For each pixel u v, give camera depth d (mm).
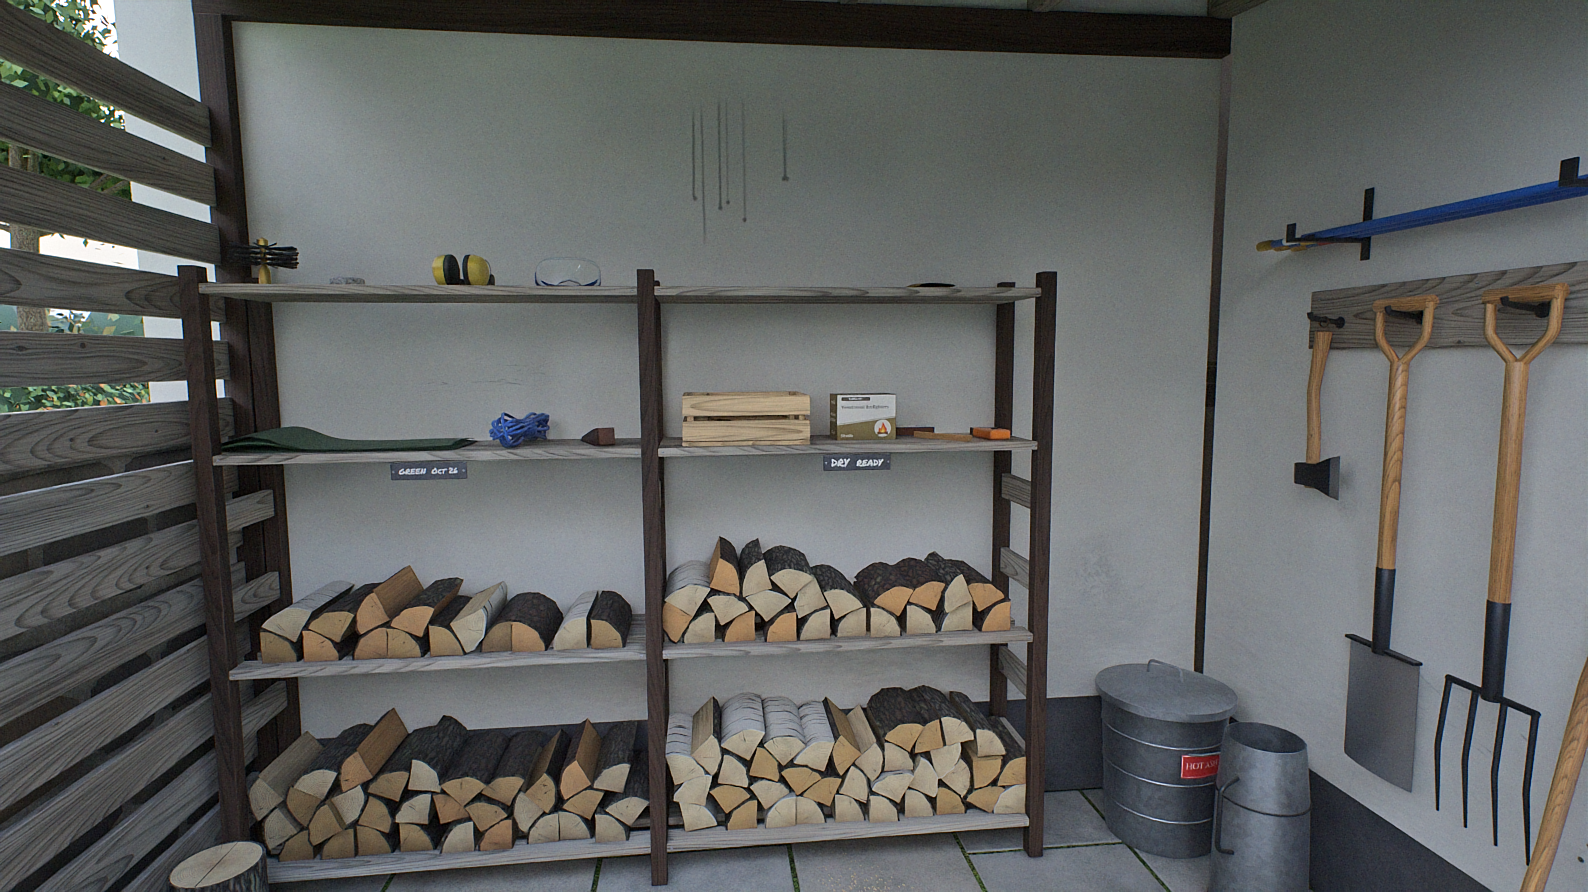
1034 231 2407
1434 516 1746
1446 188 1707
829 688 2477
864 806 2289
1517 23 1560
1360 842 1961
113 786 1712
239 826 2000
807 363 2371
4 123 1476
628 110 2246
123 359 1759
